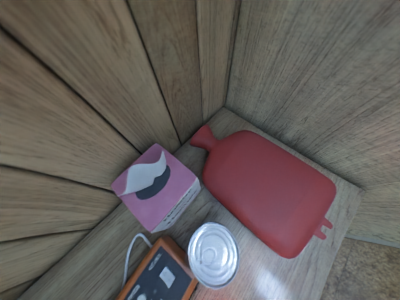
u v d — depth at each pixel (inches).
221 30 10.66
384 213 14.56
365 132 10.67
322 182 11.58
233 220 12.93
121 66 7.04
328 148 13.29
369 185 13.38
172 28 7.82
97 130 8.06
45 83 5.60
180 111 12.75
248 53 12.24
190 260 8.46
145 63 7.82
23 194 7.50
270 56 11.24
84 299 11.46
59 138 6.97
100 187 11.12
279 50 10.58
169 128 13.05
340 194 13.40
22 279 11.28
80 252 12.71
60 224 10.43
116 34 6.23
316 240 12.02
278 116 14.49
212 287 7.83
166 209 9.10
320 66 9.69
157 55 8.06
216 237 8.88
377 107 9.41
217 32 10.47
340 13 7.95
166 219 9.69
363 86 9.13
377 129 10.17
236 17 11.05
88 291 11.62
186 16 8.04
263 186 11.67
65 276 12.14
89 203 11.21
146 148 12.29
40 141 6.55
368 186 13.50
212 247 8.61
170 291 9.31
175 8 7.39
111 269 12.03
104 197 12.10
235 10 10.68
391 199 13.12
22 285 11.76
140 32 6.90
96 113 7.55
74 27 5.33
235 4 10.44
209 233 8.99
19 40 4.89
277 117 14.66
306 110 12.19
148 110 9.92
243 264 11.57
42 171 7.39
